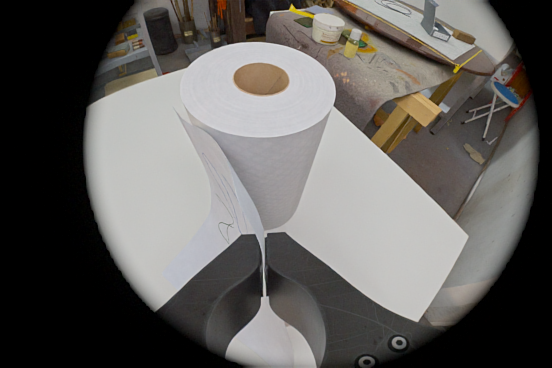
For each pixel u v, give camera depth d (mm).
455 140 1677
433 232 349
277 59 180
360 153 432
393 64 651
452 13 1146
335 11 882
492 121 2034
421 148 1529
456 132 1751
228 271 61
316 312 51
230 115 129
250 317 63
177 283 236
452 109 1445
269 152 138
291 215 310
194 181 328
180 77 478
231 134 121
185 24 1680
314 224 323
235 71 158
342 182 380
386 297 273
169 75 476
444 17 1198
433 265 312
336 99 618
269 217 254
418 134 1623
